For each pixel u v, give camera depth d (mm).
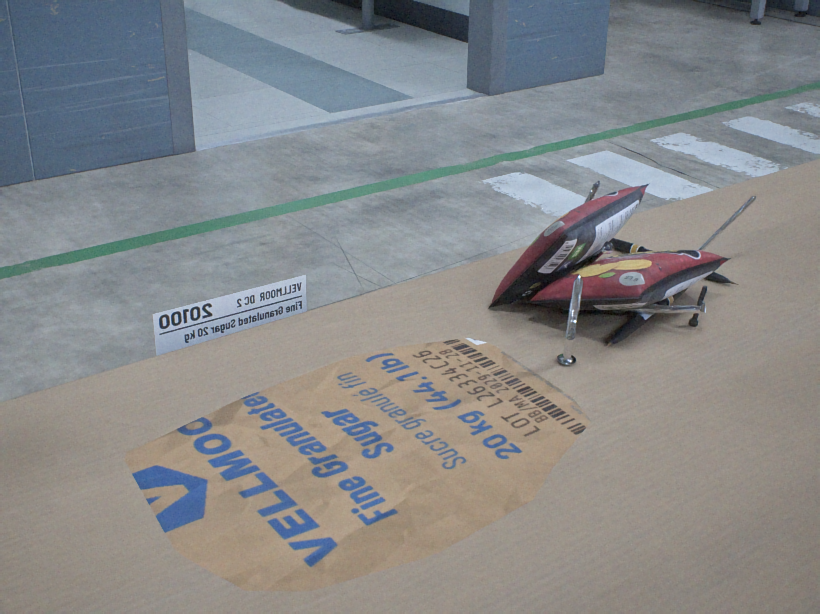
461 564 693
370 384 890
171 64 2706
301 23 4281
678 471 789
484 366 922
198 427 831
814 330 995
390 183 2636
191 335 966
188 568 685
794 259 1141
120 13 2585
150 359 926
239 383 892
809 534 727
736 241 1182
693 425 846
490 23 3272
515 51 3363
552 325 995
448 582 677
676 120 3155
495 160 2805
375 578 680
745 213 1259
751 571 692
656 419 853
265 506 741
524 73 3419
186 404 862
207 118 3100
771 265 1126
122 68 2638
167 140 2778
